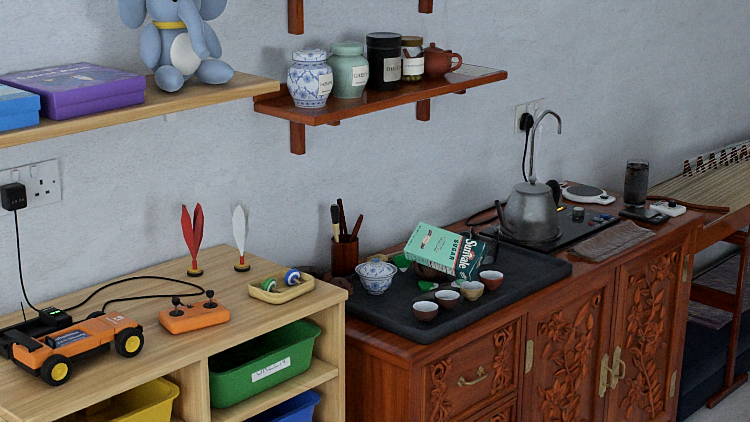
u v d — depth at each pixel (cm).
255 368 206.3
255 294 210.6
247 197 245.6
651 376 314.0
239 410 203.8
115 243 221.4
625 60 356.5
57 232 210.6
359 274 247.2
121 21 210.3
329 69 234.0
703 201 351.9
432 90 254.1
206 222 238.2
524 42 311.8
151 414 189.8
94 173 213.8
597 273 271.3
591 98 346.1
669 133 391.6
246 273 223.7
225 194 240.5
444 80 263.1
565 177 345.5
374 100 242.2
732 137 432.7
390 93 249.1
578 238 288.3
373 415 237.0
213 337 194.7
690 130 403.6
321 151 260.0
